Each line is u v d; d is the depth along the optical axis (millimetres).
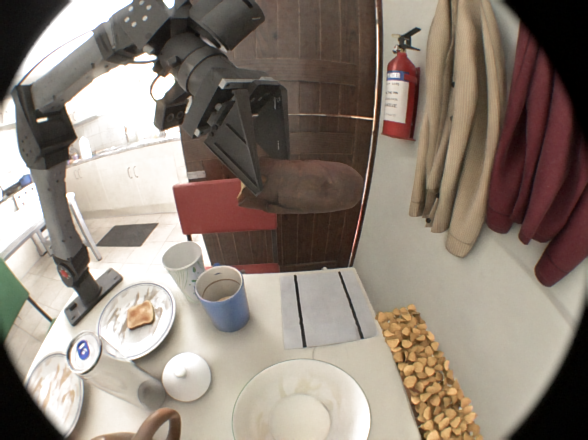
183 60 148
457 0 154
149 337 272
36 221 705
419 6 317
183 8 111
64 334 221
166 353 259
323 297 375
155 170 1910
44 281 1050
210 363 257
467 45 185
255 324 327
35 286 959
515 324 211
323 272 438
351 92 760
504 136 186
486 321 295
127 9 89
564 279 117
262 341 298
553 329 116
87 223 2054
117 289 361
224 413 191
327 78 708
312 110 795
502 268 274
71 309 267
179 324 313
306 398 205
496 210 254
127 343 252
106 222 2073
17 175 1076
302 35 609
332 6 531
